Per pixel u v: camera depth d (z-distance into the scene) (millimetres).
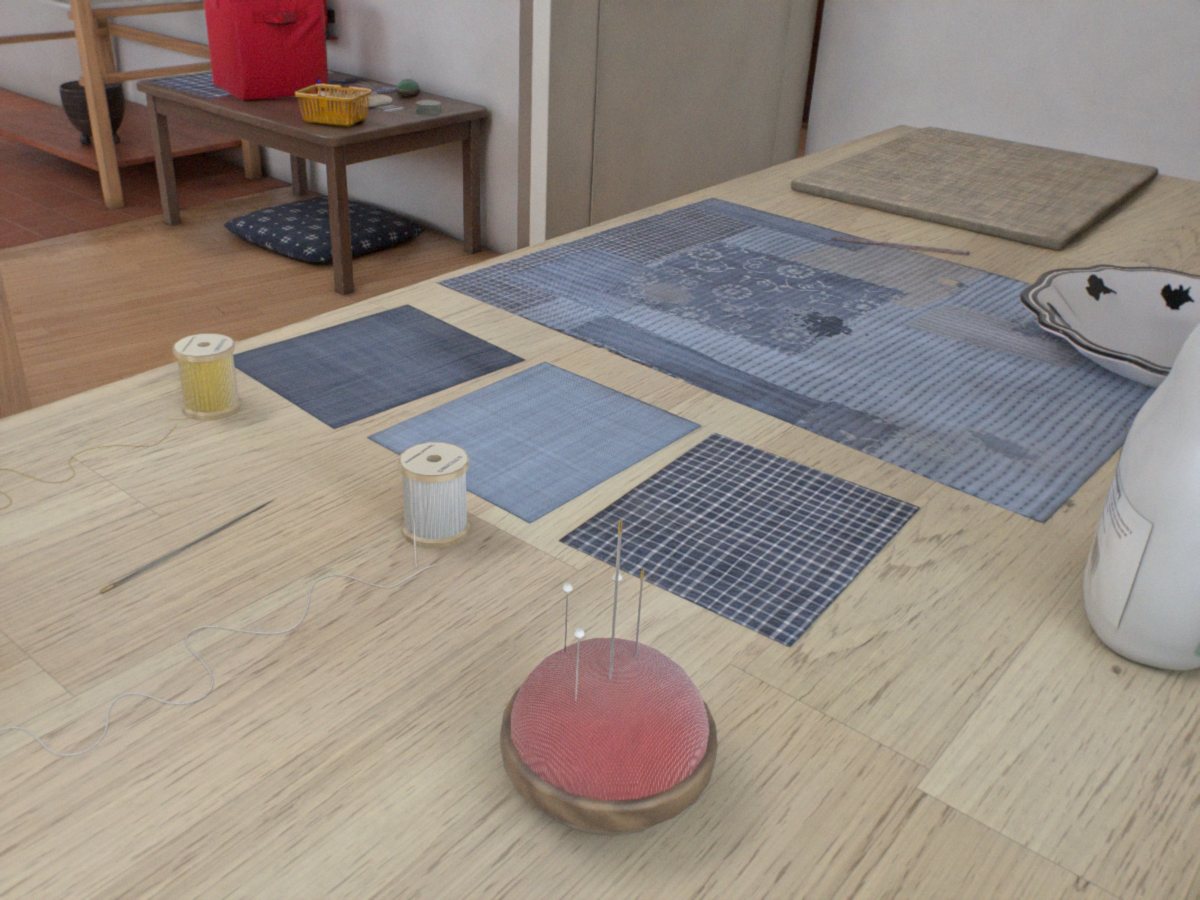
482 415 612
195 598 457
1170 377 432
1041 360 715
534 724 351
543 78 1897
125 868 337
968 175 1088
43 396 2464
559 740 344
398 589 468
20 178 3945
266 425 592
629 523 520
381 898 332
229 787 367
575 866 345
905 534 524
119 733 387
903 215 997
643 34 2044
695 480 559
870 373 685
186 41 4072
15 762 373
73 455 555
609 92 2024
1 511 508
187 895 330
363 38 3520
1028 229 934
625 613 460
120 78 3596
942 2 2330
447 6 3240
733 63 2309
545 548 500
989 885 346
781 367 687
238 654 427
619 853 350
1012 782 385
